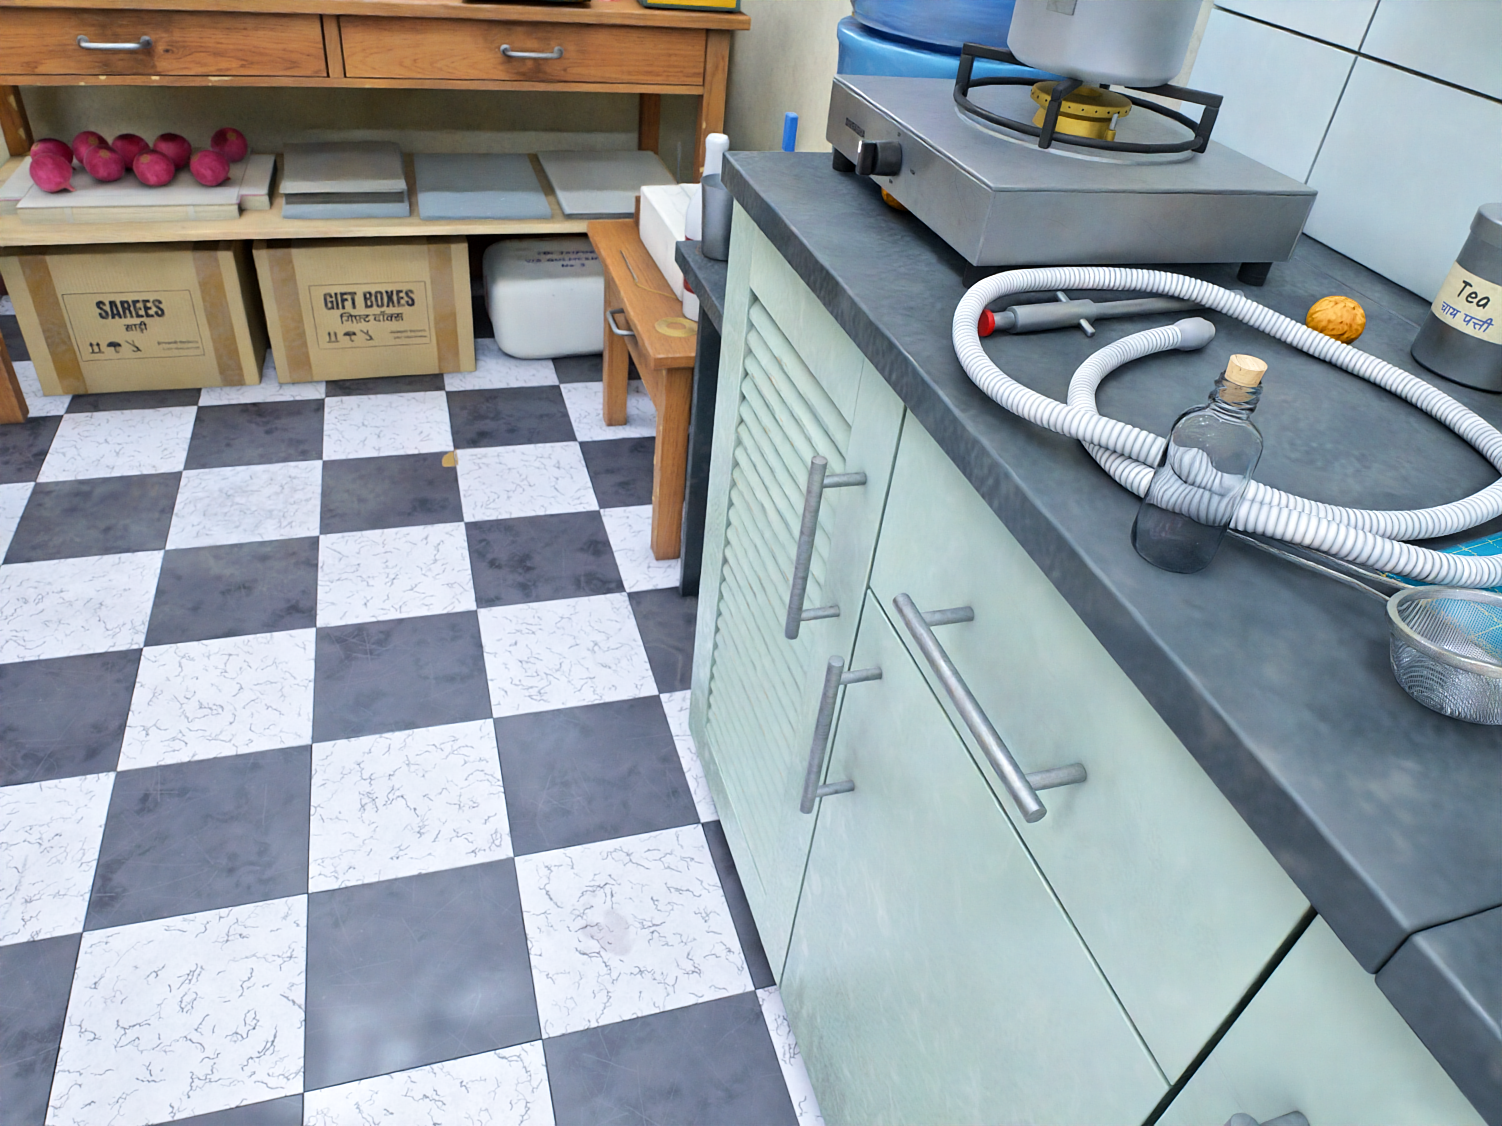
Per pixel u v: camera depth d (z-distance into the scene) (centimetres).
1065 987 55.9
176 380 211.5
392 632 161.4
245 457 195.6
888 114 80.0
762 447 97.9
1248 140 96.9
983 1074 66.5
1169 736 45.5
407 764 140.9
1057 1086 57.7
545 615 168.2
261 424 205.3
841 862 88.2
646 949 122.4
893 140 78.9
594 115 255.2
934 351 63.9
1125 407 60.5
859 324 69.2
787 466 91.6
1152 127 84.6
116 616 157.9
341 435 204.9
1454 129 77.3
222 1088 104.5
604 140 259.7
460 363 228.7
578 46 186.3
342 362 219.8
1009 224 69.1
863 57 109.6
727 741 123.0
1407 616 46.6
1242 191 73.0
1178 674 42.3
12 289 191.8
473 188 218.9
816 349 81.2
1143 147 74.1
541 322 230.6
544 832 134.3
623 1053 112.1
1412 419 63.4
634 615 170.4
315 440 202.6
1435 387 67.8
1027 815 49.6
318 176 205.7
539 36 183.4
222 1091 104.3
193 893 121.9
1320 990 38.5
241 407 209.7
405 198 208.7
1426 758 39.2
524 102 248.4
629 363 241.5
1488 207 65.6
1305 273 83.5
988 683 60.7
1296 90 90.9
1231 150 82.1
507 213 209.0
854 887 85.8
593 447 210.6
